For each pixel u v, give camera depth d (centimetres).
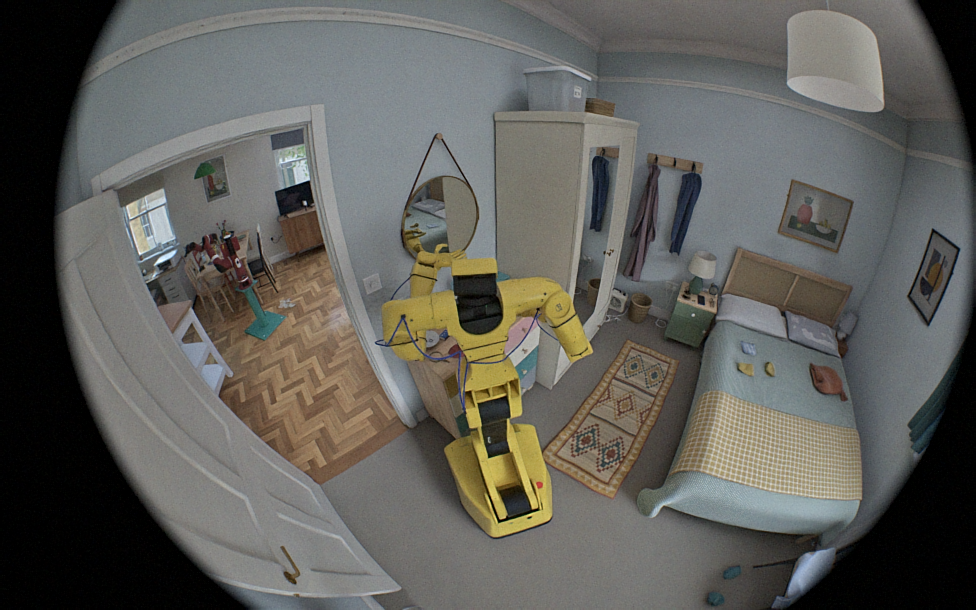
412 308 64.0
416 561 65.2
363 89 87.5
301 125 75.9
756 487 54.1
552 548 80.0
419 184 123.1
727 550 45.6
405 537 79.1
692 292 219.1
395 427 153.6
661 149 221.8
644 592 40.1
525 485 90.9
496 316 71.8
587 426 161.4
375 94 92.3
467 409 74.7
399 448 138.3
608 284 229.5
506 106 153.6
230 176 262.0
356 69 82.0
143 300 26.3
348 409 159.0
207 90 39.5
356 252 105.4
